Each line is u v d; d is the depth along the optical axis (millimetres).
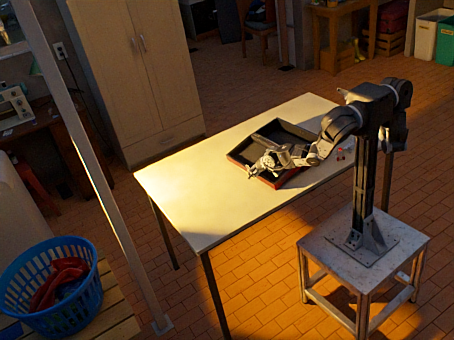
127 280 2465
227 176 1911
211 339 2060
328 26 4447
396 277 2050
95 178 1539
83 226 2947
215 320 2145
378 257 1728
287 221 2661
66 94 1344
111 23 2798
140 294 2363
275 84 4390
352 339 1945
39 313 1489
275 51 5188
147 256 2602
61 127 2786
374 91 1375
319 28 4389
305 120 2217
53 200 3275
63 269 1835
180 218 1721
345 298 2130
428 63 4222
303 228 2587
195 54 5570
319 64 4475
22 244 2200
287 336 2008
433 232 2396
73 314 1601
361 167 1565
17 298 1717
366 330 1776
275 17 4649
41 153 3348
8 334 1727
